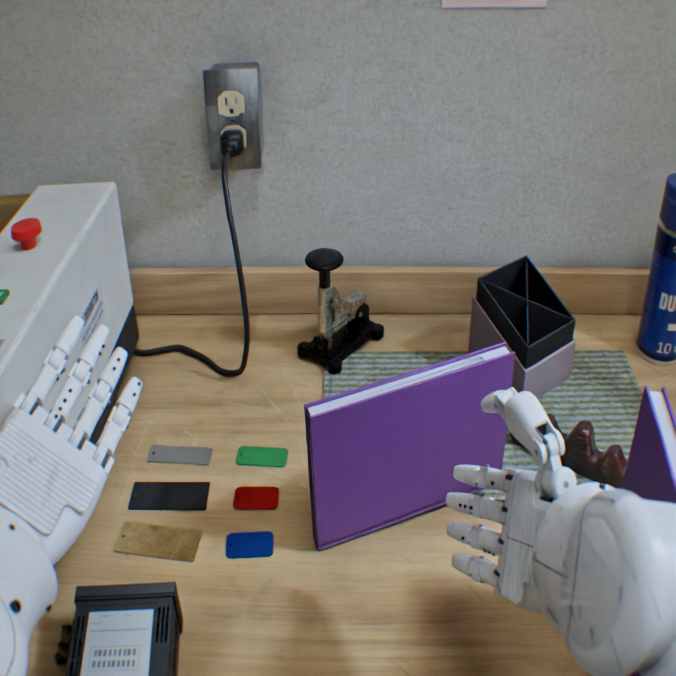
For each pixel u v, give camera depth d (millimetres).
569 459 793
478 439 734
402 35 903
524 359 857
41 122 961
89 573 700
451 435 716
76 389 509
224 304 1059
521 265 933
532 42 900
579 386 915
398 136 966
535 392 888
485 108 944
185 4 888
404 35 903
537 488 456
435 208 1012
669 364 950
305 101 946
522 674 609
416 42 906
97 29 902
